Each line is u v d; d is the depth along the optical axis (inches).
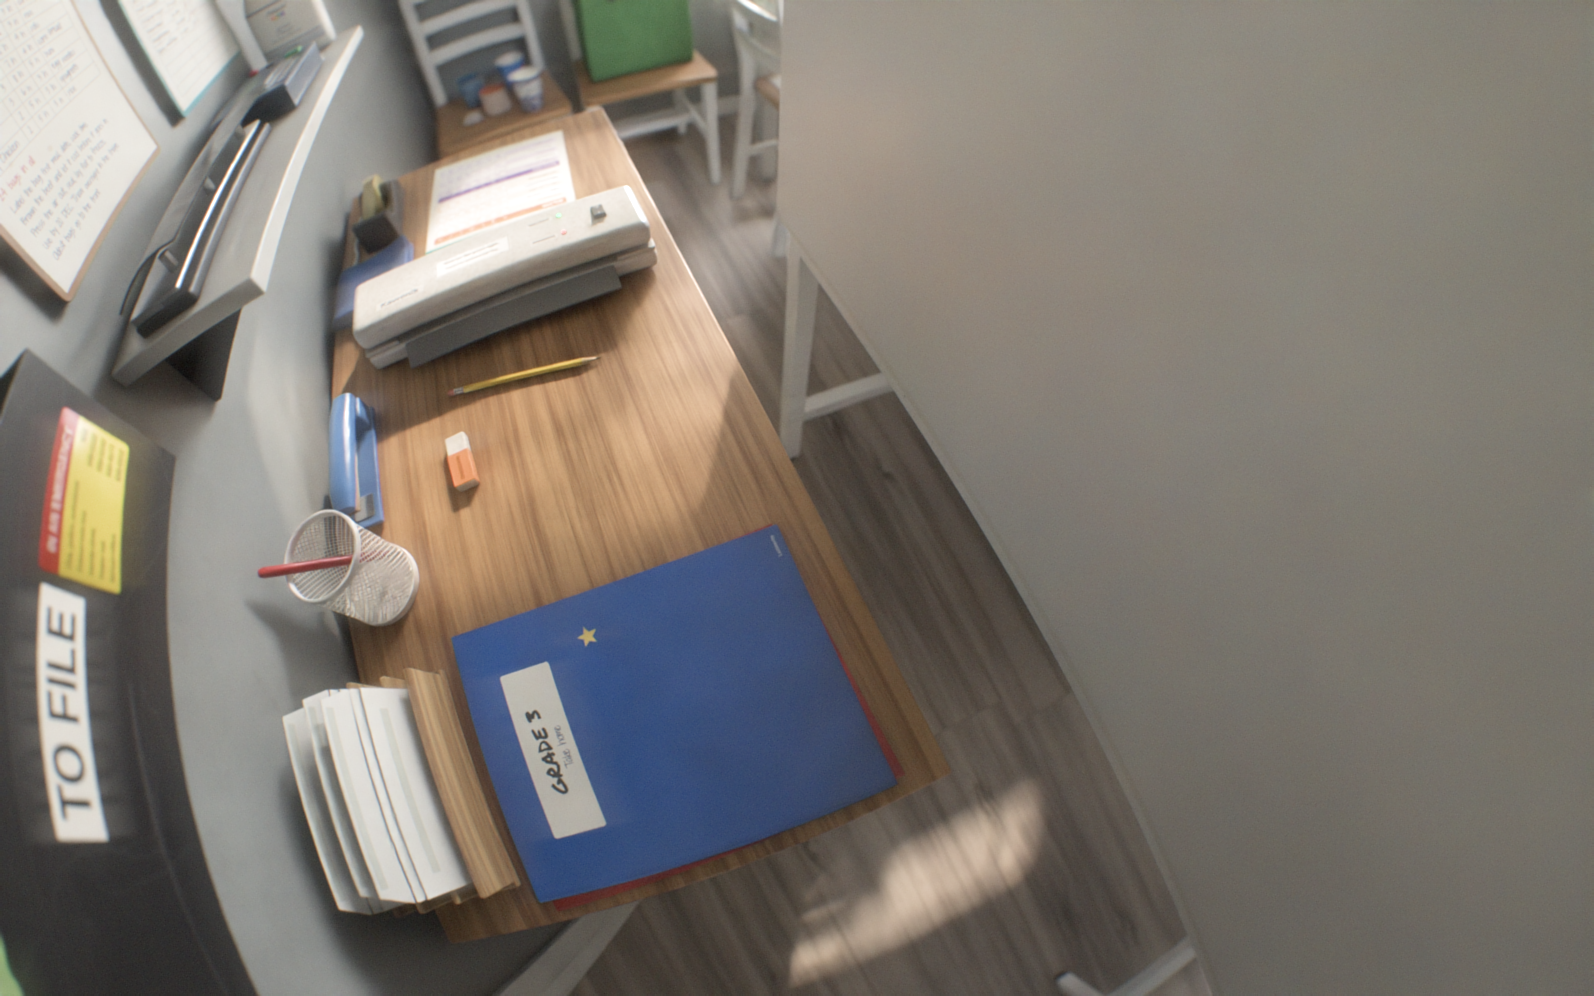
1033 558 18.86
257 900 7.39
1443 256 4.14
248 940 6.32
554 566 18.38
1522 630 3.93
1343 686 7.99
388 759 12.52
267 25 13.41
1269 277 7.36
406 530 18.62
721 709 16.39
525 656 16.72
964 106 12.32
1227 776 11.98
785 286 63.10
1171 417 11.00
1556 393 2.96
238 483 13.63
